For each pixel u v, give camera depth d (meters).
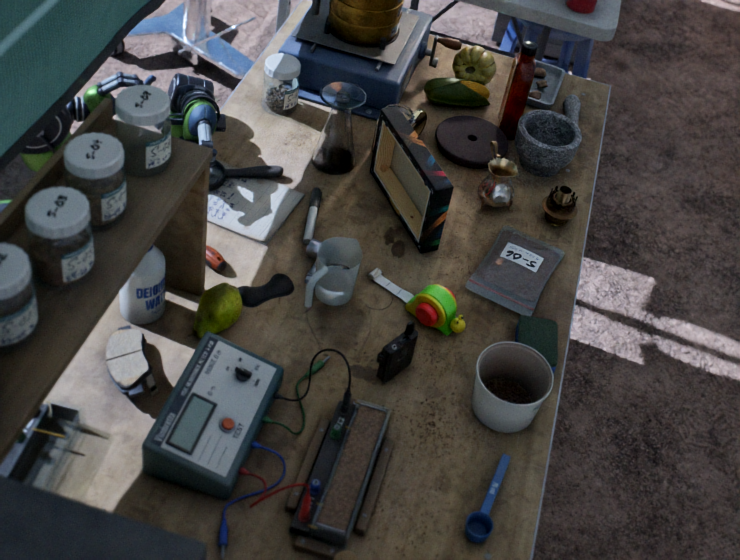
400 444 1.401
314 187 1.796
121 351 1.400
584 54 3.212
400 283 1.649
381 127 1.776
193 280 1.523
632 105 3.673
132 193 1.274
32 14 1.235
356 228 1.733
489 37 3.857
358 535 1.278
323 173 1.831
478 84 2.071
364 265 1.666
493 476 1.389
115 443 1.313
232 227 1.668
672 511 2.318
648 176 3.345
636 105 3.679
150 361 1.428
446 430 1.435
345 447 1.337
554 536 2.207
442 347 1.558
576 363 2.628
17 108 1.271
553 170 1.929
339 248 1.594
